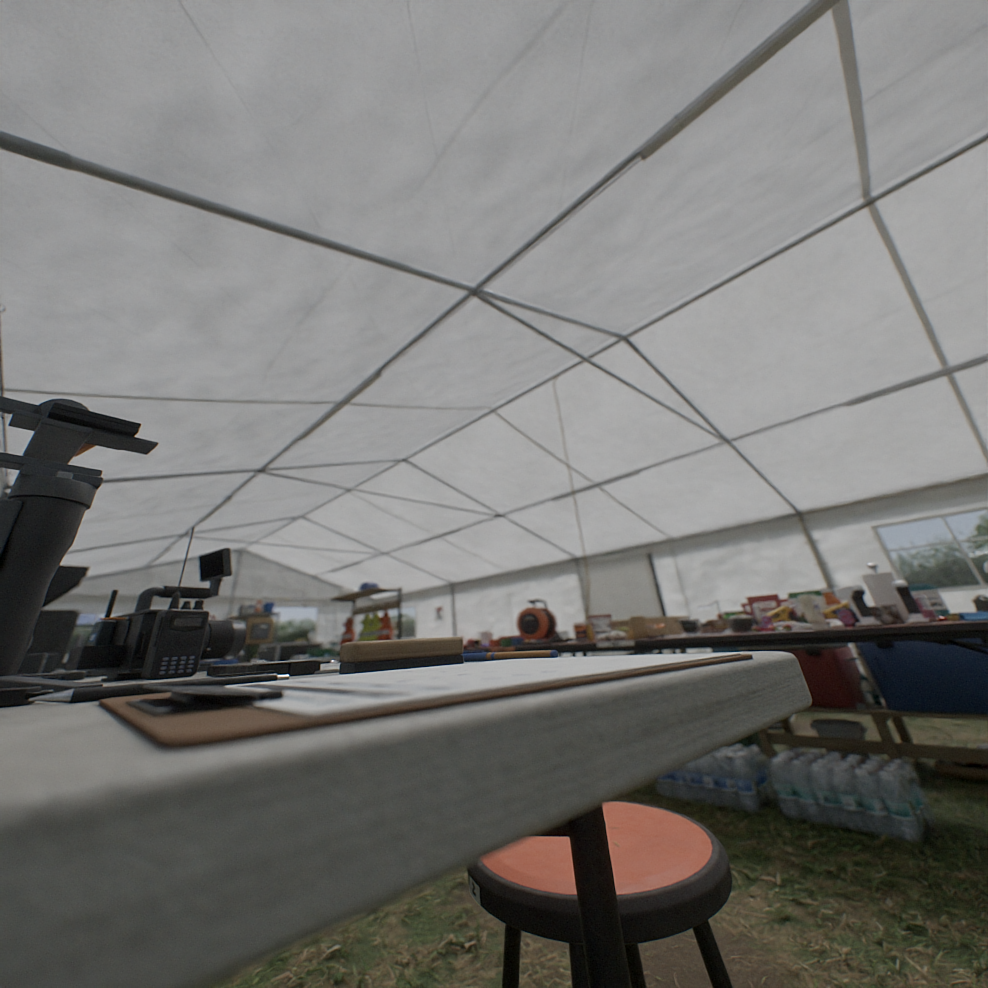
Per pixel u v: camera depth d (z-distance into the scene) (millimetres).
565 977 894
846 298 2923
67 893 73
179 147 1216
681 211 2106
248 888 88
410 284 2103
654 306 3125
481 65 1212
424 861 110
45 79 998
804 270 2831
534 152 1549
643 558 6084
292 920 90
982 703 1823
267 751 101
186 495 4444
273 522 7414
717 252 2596
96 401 2314
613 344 3476
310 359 2502
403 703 144
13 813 74
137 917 77
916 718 2949
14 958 68
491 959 958
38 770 92
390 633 4458
